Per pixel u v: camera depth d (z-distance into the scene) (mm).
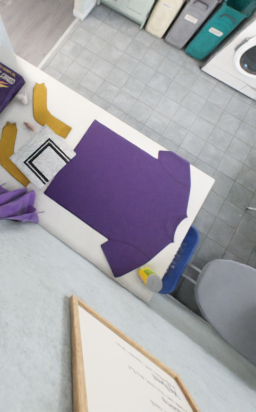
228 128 1977
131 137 1138
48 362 306
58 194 1075
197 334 1078
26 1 2281
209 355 869
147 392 378
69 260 830
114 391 328
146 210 1056
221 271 912
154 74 2095
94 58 2135
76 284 648
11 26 2218
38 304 422
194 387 525
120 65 2118
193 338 954
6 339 295
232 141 1951
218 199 1846
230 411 532
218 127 1981
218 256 1752
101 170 1099
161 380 445
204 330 1299
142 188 1079
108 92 2059
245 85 1944
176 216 1049
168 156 1111
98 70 2108
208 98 2039
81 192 1076
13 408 221
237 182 1875
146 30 2188
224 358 983
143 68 2109
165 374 479
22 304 390
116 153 1116
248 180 1878
